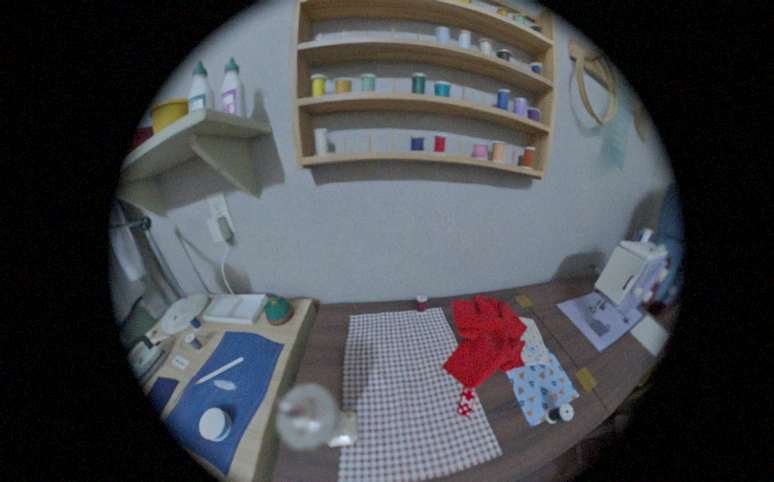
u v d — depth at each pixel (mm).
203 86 116
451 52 181
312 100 203
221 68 158
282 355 284
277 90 218
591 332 307
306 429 114
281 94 225
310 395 150
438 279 490
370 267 446
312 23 155
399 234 407
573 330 328
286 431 111
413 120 284
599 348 259
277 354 283
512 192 374
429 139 305
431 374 287
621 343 244
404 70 231
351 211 368
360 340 359
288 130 265
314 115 259
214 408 144
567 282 517
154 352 160
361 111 267
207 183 278
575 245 490
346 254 420
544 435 151
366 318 416
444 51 181
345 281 462
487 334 340
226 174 220
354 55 195
